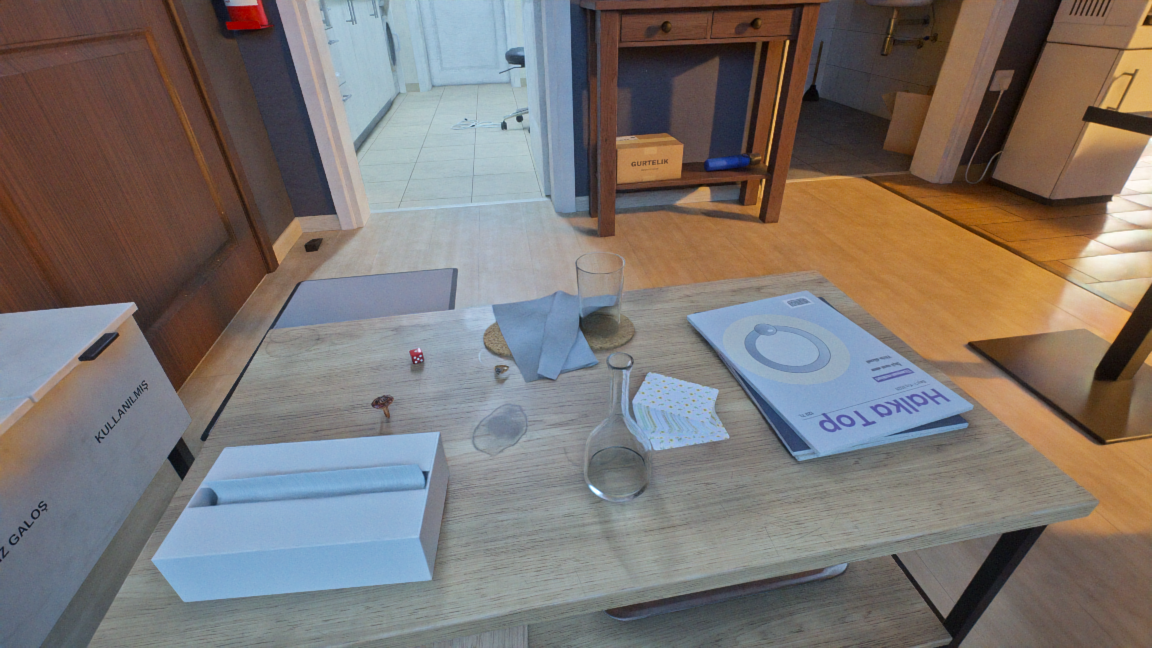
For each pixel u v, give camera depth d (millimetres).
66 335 720
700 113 2196
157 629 423
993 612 830
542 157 2407
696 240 2044
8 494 588
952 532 486
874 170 2730
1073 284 1692
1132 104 2045
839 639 665
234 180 1709
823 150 3067
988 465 544
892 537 477
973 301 1618
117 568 928
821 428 570
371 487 485
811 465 550
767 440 581
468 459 568
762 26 1780
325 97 1956
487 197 2516
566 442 585
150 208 1298
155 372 842
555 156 2201
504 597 439
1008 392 1264
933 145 2515
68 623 849
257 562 421
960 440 574
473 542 483
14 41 971
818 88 4407
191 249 1448
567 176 2238
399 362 718
